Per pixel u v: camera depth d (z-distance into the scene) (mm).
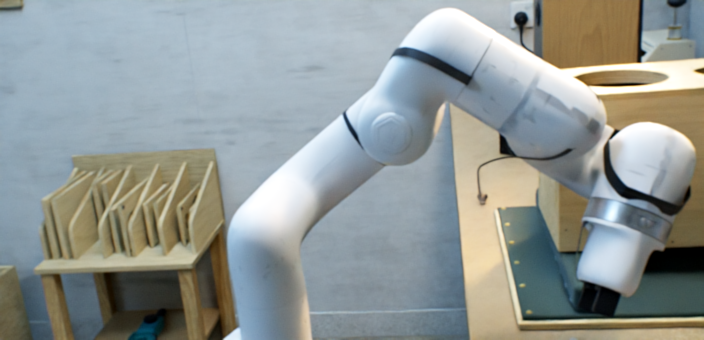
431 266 2519
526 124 701
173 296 2645
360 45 2313
